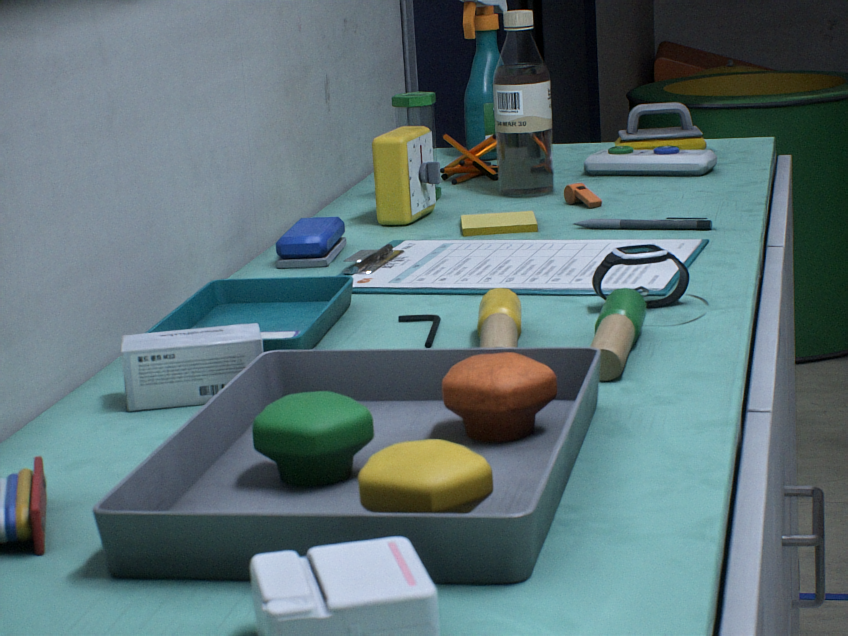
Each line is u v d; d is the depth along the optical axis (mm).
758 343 1500
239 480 1148
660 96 4222
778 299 1644
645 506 1066
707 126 4107
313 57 2103
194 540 988
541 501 984
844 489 3356
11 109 1314
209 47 1744
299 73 2045
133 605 968
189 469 1142
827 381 4044
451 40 4886
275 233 1947
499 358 1206
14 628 948
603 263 1532
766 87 4535
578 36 4640
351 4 2278
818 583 1981
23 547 1066
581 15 4719
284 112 1986
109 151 1494
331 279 1621
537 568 983
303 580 877
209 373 1331
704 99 4119
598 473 1130
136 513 990
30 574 1022
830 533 3144
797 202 4106
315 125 2107
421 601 854
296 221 2026
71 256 1416
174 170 1644
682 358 1377
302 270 1779
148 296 1577
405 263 1760
